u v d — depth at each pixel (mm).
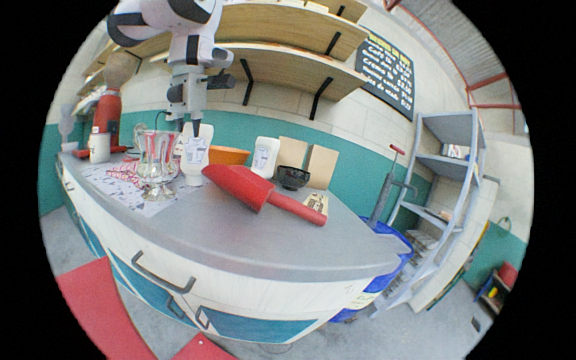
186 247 116
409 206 646
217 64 167
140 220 106
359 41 304
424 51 367
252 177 274
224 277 160
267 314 209
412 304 553
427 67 432
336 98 531
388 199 767
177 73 124
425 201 818
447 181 616
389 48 419
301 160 485
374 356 248
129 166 171
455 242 411
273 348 373
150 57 337
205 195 238
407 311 521
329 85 433
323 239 194
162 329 233
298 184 381
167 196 175
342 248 178
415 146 632
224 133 596
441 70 403
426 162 620
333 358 305
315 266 136
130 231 131
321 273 136
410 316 458
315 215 223
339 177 698
